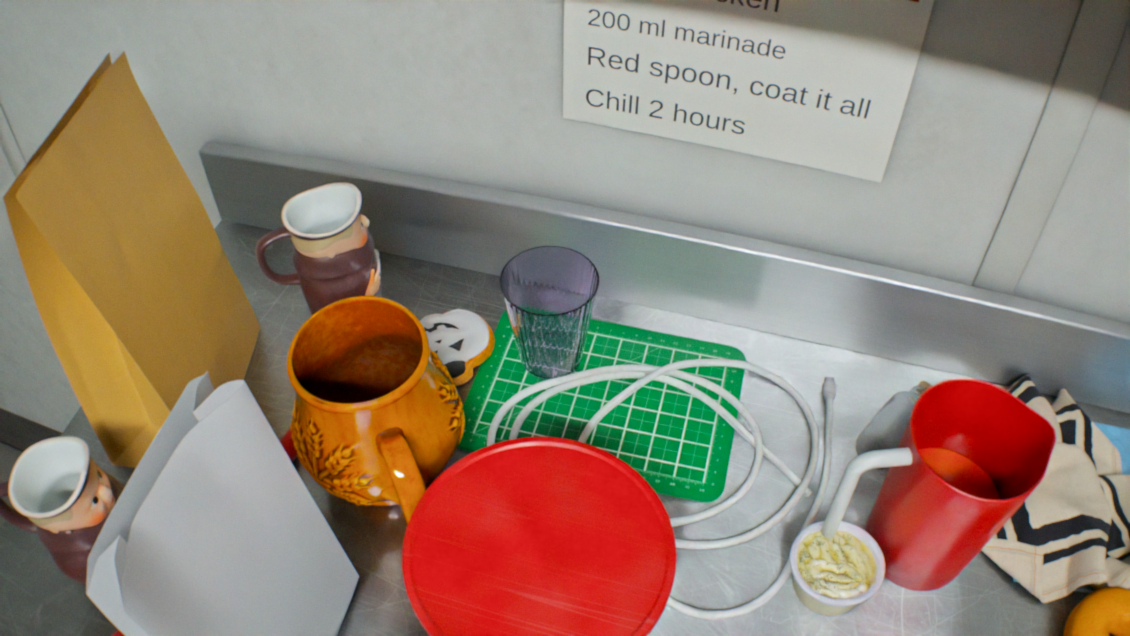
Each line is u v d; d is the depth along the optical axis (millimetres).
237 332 793
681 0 639
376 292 823
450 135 809
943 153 672
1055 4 549
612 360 817
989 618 640
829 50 633
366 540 690
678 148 749
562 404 782
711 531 699
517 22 699
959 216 711
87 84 584
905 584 654
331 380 730
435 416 656
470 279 891
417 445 647
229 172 892
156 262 651
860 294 775
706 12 641
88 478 570
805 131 693
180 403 467
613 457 610
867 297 775
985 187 682
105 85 589
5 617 620
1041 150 636
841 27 616
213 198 972
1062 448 700
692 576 672
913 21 594
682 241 791
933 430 648
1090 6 537
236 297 795
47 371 1478
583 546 565
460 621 528
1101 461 730
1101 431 757
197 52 812
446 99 778
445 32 725
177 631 440
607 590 544
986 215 701
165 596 435
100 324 629
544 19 690
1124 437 752
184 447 459
